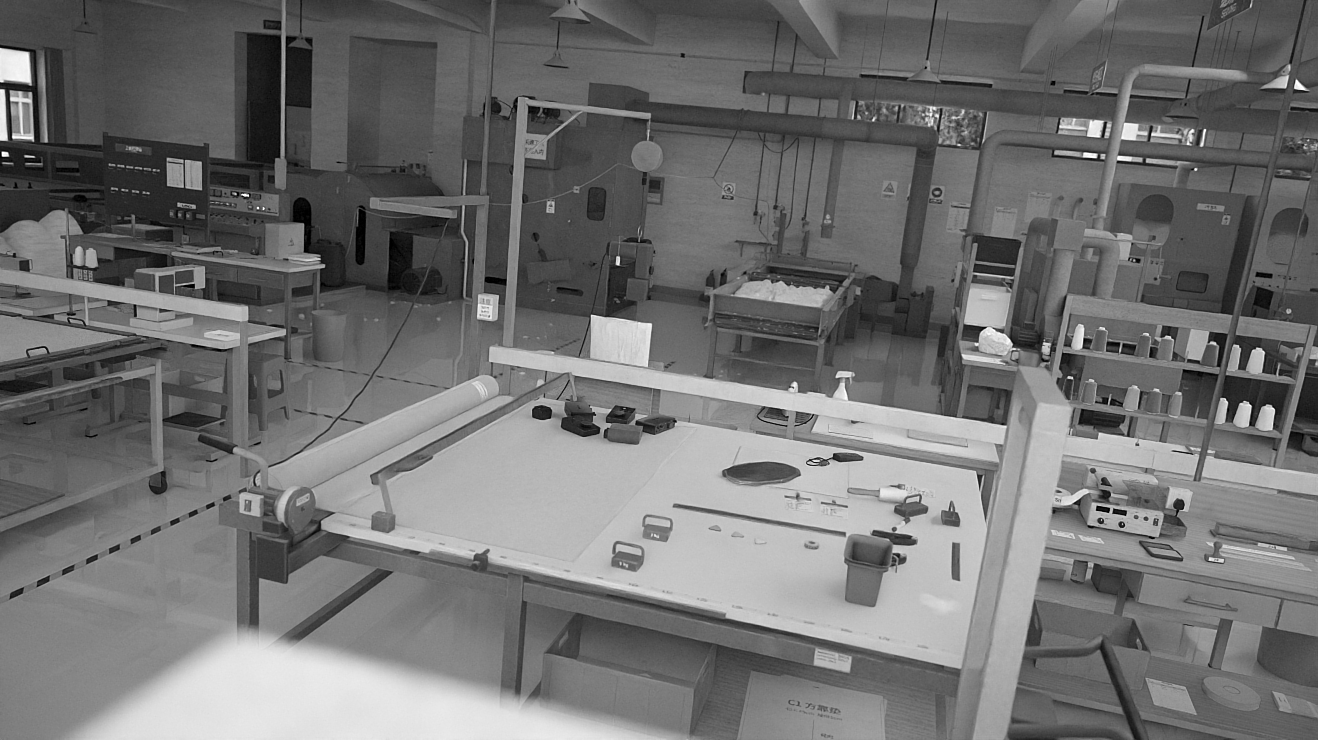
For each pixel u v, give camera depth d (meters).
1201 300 11.787
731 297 8.689
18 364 4.124
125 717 0.320
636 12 12.736
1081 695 3.614
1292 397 3.983
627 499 3.305
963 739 2.194
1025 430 1.872
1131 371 6.654
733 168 13.763
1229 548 3.571
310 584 4.242
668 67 13.728
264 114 16.233
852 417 4.409
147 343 4.757
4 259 5.928
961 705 2.179
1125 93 8.287
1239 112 11.596
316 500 3.020
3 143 13.031
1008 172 12.806
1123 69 12.212
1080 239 7.724
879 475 3.861
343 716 0.333
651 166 4.796
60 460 5.390
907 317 13.054
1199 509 3.881
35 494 4.455
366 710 0.338
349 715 0.334
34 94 15.228
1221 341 12.173
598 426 4.037
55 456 5.442
